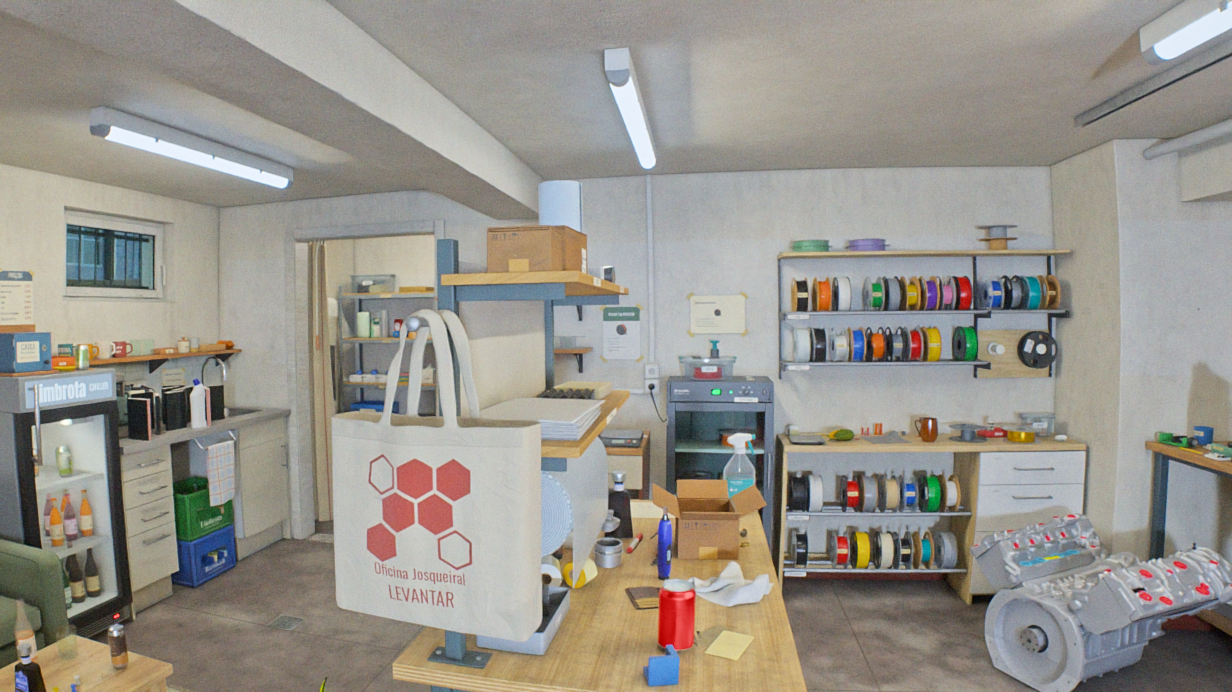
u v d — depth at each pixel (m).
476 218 4.132
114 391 3.038
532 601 0.997
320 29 1.586
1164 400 2.561
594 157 3.414
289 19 1.455
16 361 2.590
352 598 1.085
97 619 2.829
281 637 3.028
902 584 3.387
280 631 3.091
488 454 0.995
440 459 1.019
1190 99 2.046
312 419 4.721
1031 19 1.553
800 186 3.610
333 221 4.404
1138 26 1.525
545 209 1.534
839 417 3.565
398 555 1.032
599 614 1.338
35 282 3.195
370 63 1.849
